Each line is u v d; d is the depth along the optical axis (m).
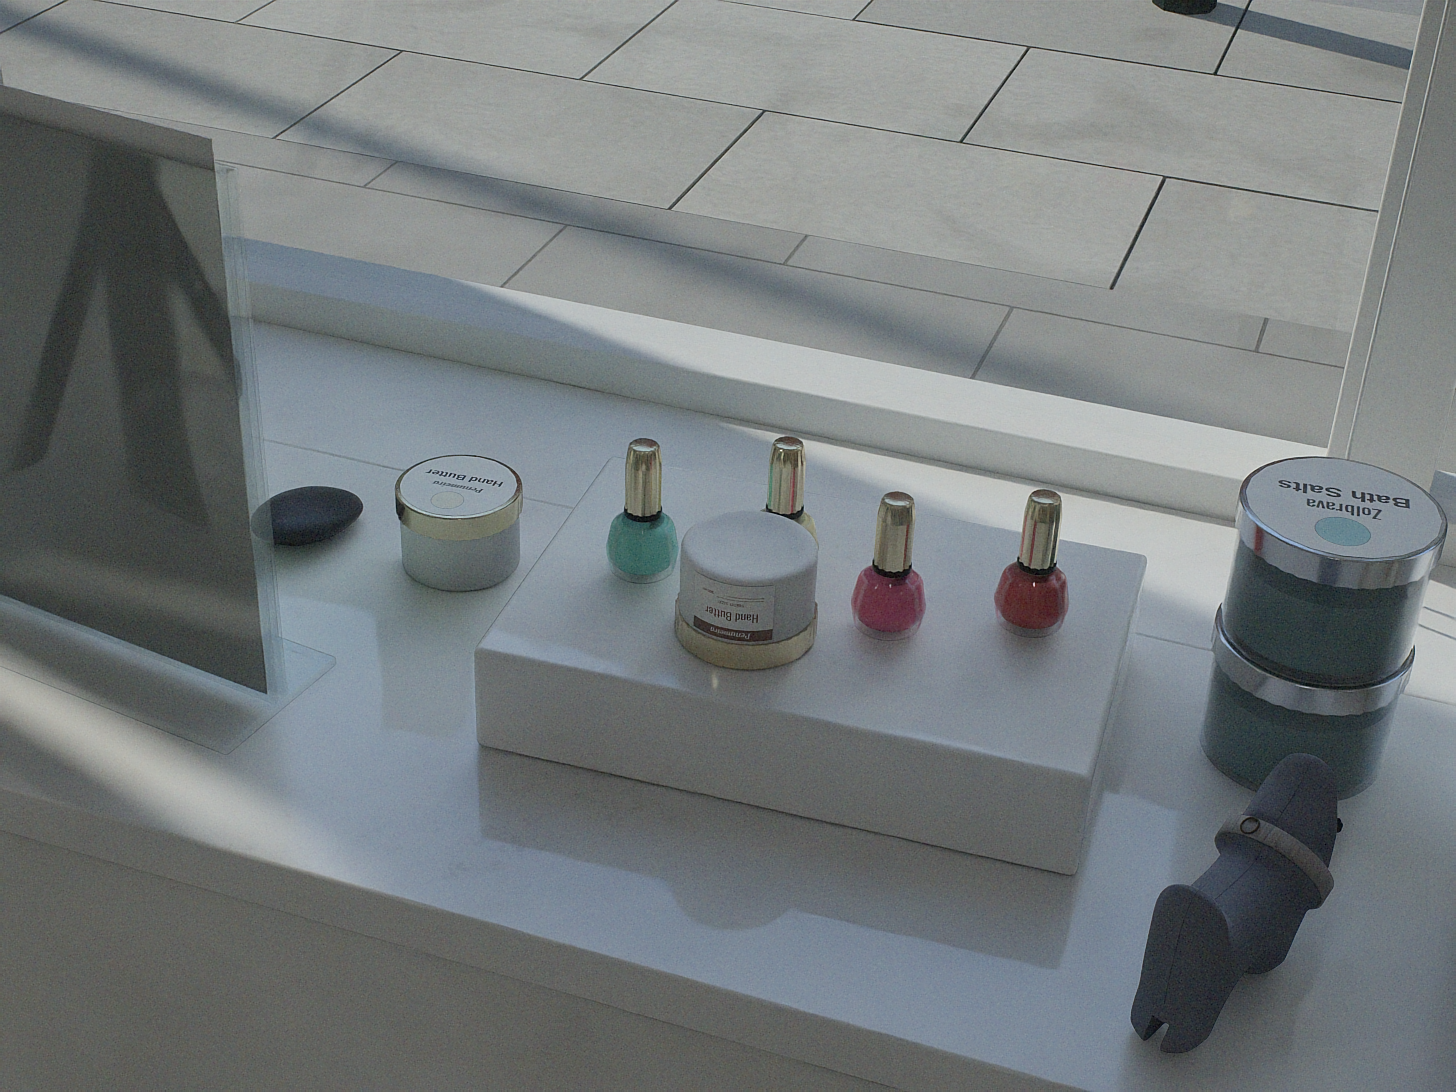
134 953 1.056
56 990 1.094
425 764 1.042
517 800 1.022
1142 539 1.242
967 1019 0.910
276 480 1.262
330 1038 1.037
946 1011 0.913
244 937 1.021
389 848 0.989
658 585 1.074
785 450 1.049
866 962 0.937
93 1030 1.100
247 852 0.983
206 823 0.999
